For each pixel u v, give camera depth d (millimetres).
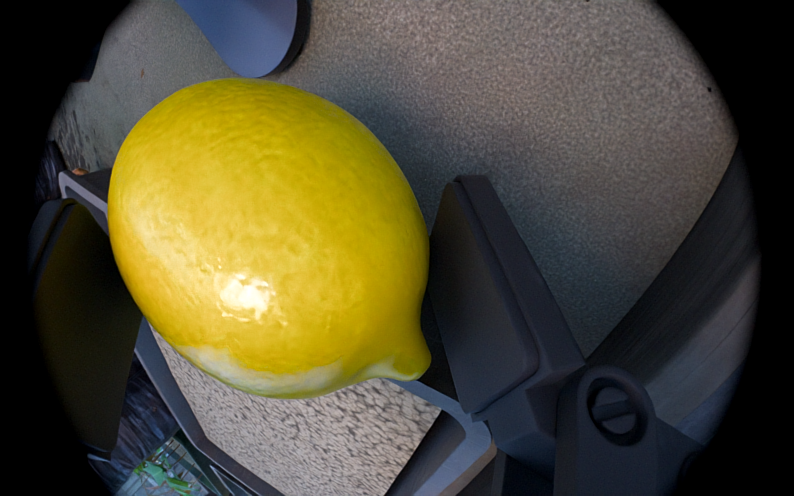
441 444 126
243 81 56
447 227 63
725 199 80
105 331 53
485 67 99
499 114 104
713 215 85
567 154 101
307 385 51
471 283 54
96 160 244
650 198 96
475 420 61
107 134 216
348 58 115
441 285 69
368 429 156
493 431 54
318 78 125
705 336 74
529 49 91
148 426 312
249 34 114
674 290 94
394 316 53
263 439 251
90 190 130
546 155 105
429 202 136
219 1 112
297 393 53
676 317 88
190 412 330
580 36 83
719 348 74
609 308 121
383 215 51
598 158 98
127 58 166
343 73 119
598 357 130
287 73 129
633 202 99
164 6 136
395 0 98
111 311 56
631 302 116
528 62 93
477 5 90
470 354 57
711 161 83
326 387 54
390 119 122
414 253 56
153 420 317
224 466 357
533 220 118
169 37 145
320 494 272
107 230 180
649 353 95
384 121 123
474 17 92
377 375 60
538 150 105
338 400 154
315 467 231
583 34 83
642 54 79
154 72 163
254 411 222
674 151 87
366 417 150
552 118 98
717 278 74
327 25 111
